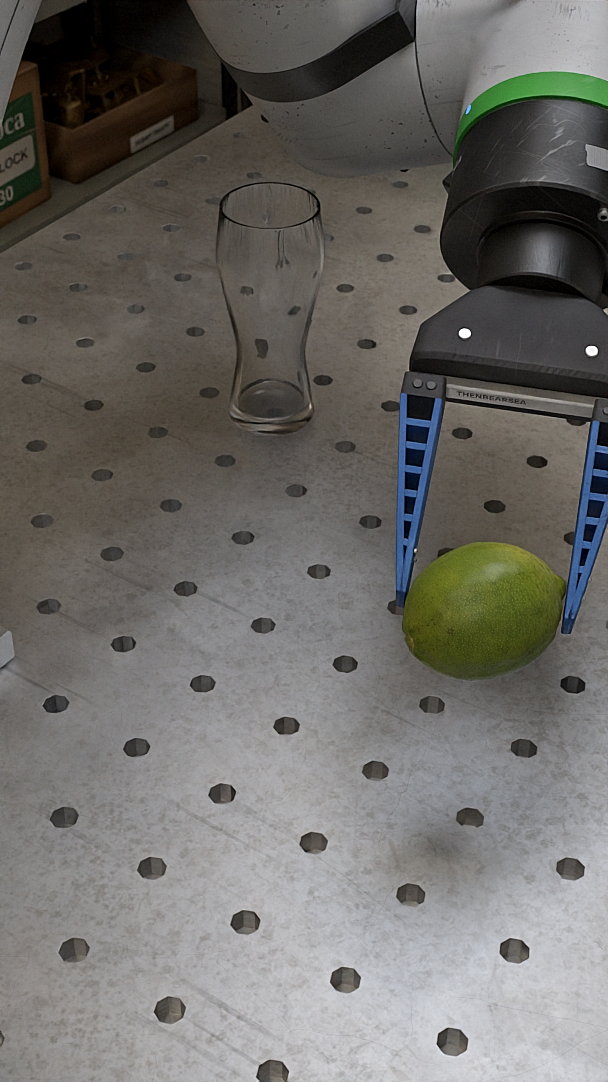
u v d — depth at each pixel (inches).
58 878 26.17
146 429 36.31
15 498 34.25
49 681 29.81
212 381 37.90
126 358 38.68
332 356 38.81
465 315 27.36
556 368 26.74
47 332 39.60
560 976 24.72
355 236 43.64
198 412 36.87
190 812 27.30
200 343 39.24
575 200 27.31
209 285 41.48
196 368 38.34
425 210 44.88
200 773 28.01
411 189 45.90
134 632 30.90
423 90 30.97
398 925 25.46
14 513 33.83
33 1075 23.31
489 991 24.50
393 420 36.66
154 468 35.13
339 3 29.64
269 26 29.64
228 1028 23.95
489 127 28.43
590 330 27.06
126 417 36.69
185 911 25.65
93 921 25.49
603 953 25.06
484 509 34.04
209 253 42.84
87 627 31.01
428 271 42.14
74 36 117.31
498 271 27.59
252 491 34.49
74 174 106.12
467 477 34.94
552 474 35.05
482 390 27.28
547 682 29.87
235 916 25.68
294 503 34.17
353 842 26.80
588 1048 23.72
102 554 32.92
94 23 122.80
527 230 27.72
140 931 25.34
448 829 27.04
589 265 27.69
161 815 27.25
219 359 38.67
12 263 42.34
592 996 24.44
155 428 36.45
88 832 26.94
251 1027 23.97
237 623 31.12
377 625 31.10
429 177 46.51
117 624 31.08
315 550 32.92
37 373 38.13
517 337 27.07
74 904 25.75
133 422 36.53
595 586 32.07
